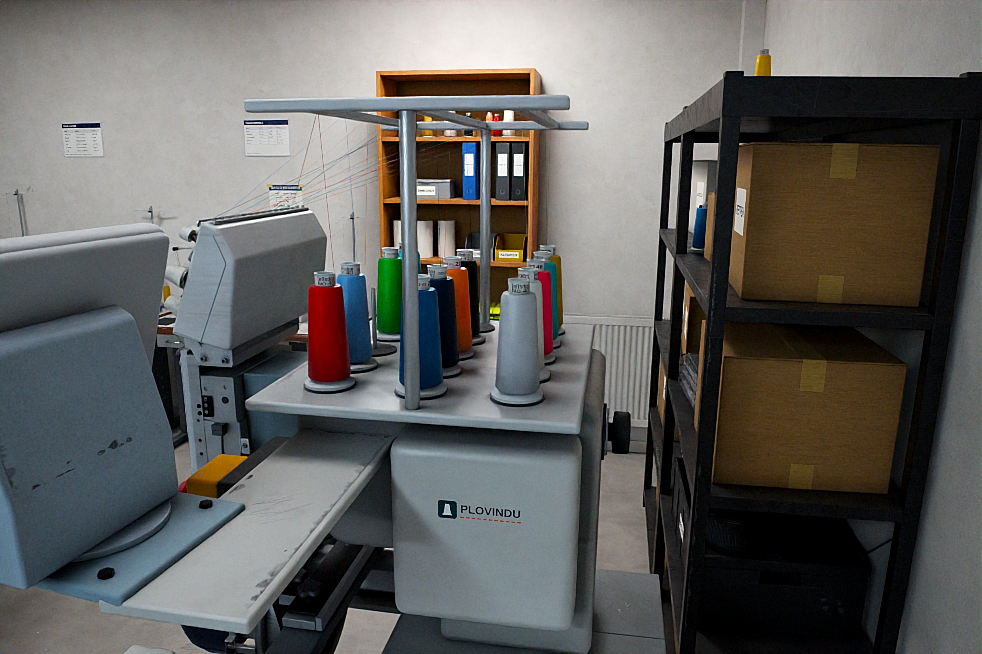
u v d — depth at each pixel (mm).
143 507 586
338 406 712
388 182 3782
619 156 3734
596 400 785
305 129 4001
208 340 843
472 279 942
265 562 544
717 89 1409
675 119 2459
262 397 737
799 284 1469
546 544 719
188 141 4142
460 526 732
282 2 3863
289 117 4002
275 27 3901
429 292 722
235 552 557
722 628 1719
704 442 1487
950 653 1313
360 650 2391
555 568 723
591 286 3915
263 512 623
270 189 4118
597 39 3623
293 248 963
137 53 4077
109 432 554
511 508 717
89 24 4089
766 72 1767
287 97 3978
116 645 2386
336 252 4133
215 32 3967
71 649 2358
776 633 1698
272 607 940
